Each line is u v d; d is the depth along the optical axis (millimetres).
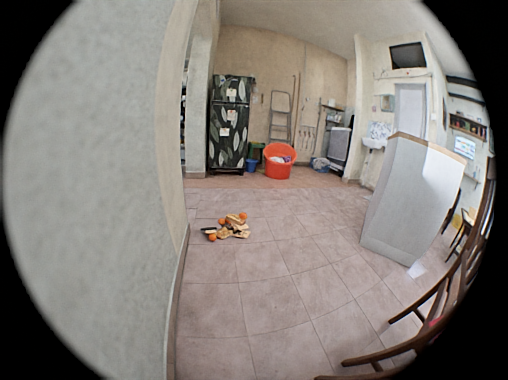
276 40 2130
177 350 259
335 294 554
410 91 1026
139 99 300
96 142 172
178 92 624
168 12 243
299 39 2148
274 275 721
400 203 643
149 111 373
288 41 2157
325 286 618
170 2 212
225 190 1743
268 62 2317
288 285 652
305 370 187
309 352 274
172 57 438
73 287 64
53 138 70
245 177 2216
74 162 121
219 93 1746
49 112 51
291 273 731
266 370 216
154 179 459
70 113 94
